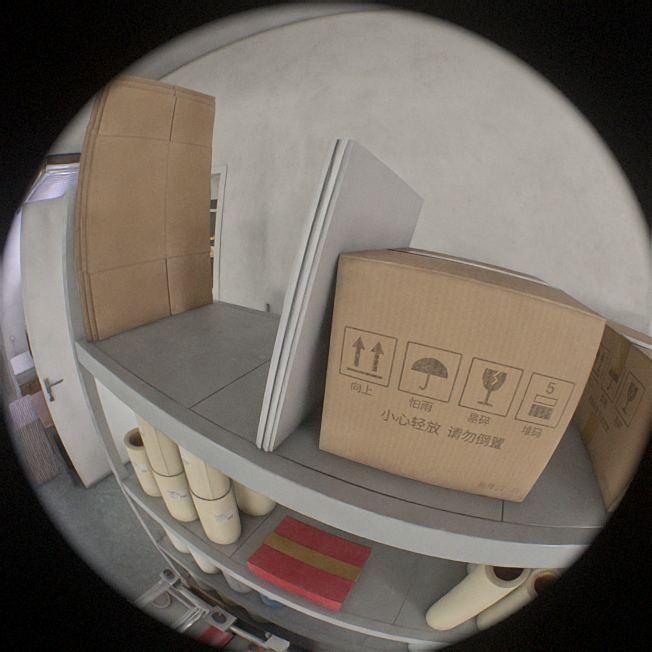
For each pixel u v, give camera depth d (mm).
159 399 457
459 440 316
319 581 544
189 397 481
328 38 880
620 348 339
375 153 1021
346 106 993
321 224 269
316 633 671
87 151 456
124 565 1123
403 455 352
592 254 764
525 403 272
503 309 260
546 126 683
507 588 305
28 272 1043
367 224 359
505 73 659
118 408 1938
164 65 1128
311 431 443
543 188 789
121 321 685
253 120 1173
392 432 350
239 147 1247
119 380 488
